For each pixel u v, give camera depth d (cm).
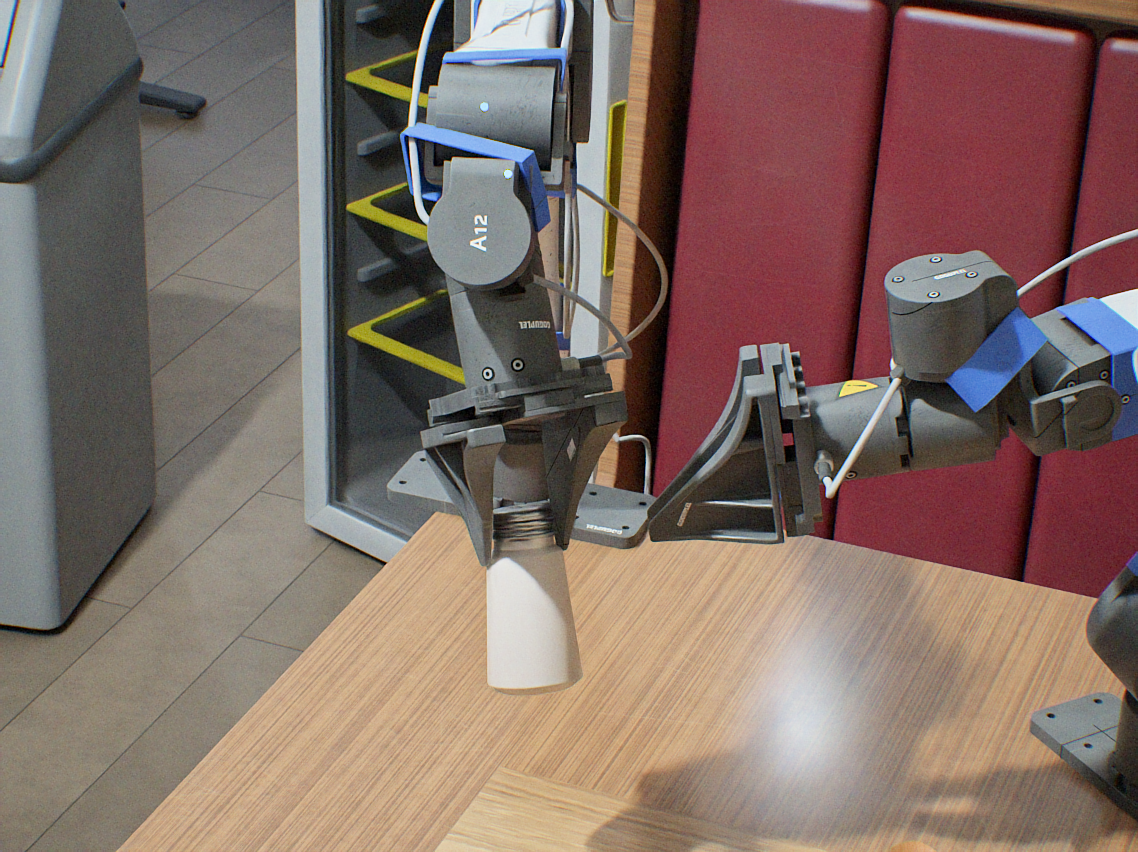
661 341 255.7
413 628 191.8
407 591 196.3
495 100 155.4
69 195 314.2
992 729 182.5
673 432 252.8
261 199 452.8
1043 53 228.9
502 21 167.0
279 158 469.2
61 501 324.0
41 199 305.9
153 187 456.1
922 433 155.5
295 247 435.7
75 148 314.1
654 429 259.2
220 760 176.6
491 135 155.5
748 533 159.2
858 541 249.2
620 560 201.1
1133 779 173.7
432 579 197.9
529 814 172.0
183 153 470.0
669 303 255.7
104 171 324.3
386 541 343.7
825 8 234.9
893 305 153.0
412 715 182.0
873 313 241.9
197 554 348.5
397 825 170.9
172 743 310.5
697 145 243.2
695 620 193.9
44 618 327.7
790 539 204.6
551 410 153.1
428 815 171.9
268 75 505.5
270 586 342.0
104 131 322.6
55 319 314.7
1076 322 158.7
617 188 300.9
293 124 483.7
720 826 171.5
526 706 183.4
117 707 316.7
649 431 257.8
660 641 191.2
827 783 176.3
